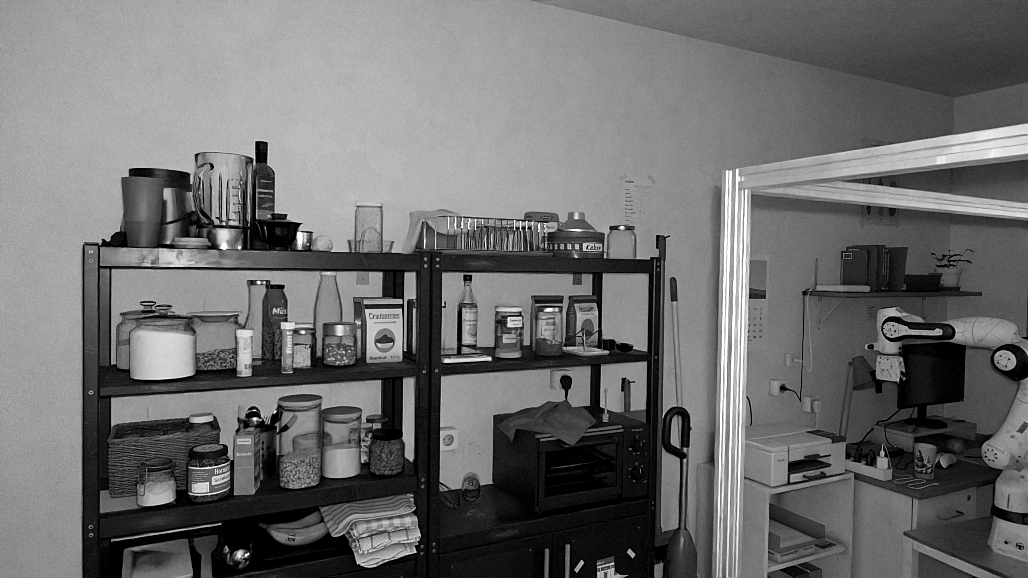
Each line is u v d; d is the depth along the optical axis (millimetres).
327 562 1703
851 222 3181
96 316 1452
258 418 1707
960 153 671
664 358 2672
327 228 2039
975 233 3446
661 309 2608
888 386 3352
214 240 1656
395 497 1894
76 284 1744
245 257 1590
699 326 2754
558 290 2431
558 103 2407
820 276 3090
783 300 2981
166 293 1841
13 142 1673
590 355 2098
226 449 1613
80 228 1744
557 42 2397
